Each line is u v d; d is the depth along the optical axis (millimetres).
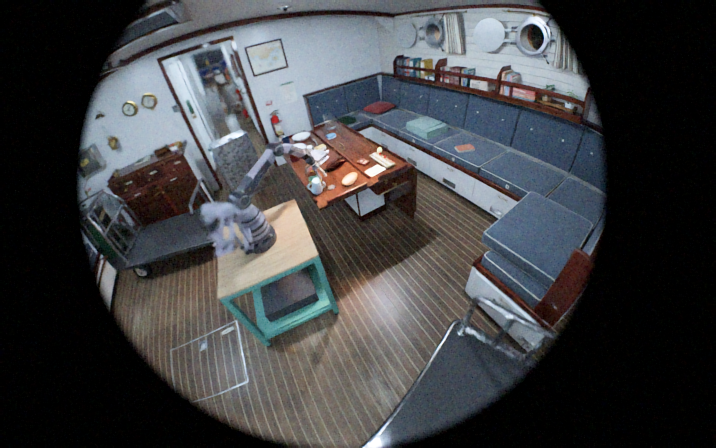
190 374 1435
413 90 3255
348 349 1491
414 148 2850
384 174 1733
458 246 1998
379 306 1702
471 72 2337
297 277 1736
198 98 4495
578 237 1206
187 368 1472
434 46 2667
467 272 1785
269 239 1395
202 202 3014
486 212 2231
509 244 1298
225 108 8011
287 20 2889
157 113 2668
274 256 1340
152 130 2720
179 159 2646
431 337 1458
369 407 1194
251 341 1619
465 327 1157
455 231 2135
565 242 1209
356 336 1553
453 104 2725
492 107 2291
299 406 1243
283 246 1392
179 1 803
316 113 3574
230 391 1338
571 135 1681
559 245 1205
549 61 1669
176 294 2041
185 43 2485
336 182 1806
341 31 3269
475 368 1040
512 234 1348
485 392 930
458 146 2423
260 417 1197
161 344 1632
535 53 1721
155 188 2645
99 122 2344
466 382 998
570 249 1163
